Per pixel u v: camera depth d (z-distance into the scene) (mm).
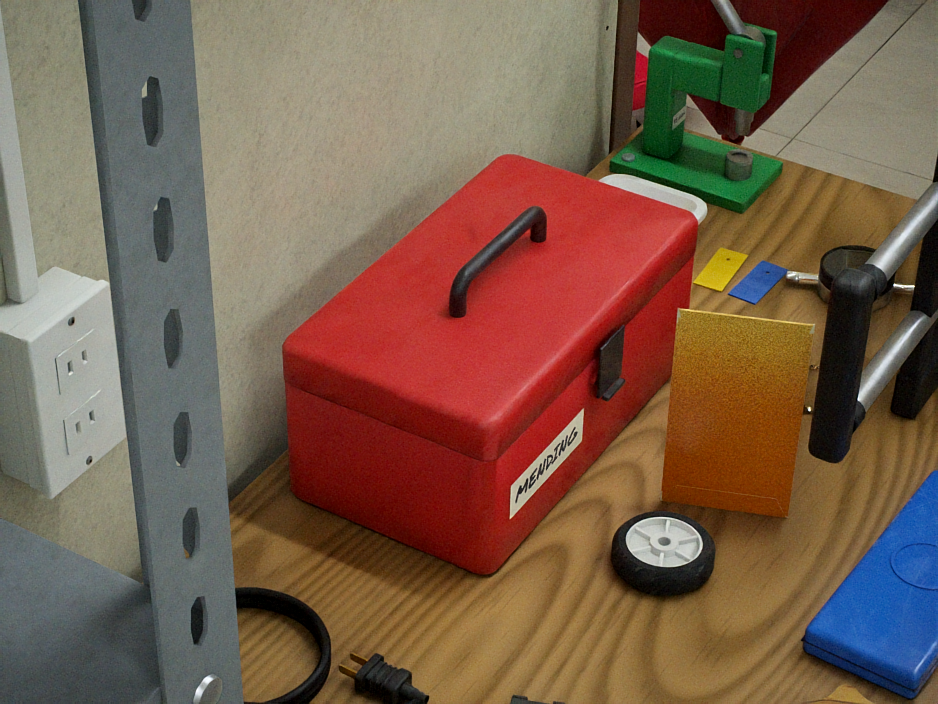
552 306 1438
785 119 3359
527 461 1400
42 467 1238
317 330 1414
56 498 1330
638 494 1489
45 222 1225
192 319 607
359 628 1379
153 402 604
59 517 1340
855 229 1765
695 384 1415
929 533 1422
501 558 1418
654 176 1812
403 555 1436
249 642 1368
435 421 1357
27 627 690
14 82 1159
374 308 1435
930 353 1562
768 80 1753
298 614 1377
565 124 1811
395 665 1352
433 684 1339
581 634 1376
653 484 1498
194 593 662
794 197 1805
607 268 1475
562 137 1815
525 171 1578
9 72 1152
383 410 1379
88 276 1280
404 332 1413
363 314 1429
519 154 1752
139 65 544
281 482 1498
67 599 701
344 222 1533
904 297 1686
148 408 603
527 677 1344
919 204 1413
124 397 659
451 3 1562
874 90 3436
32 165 1197
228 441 1493
